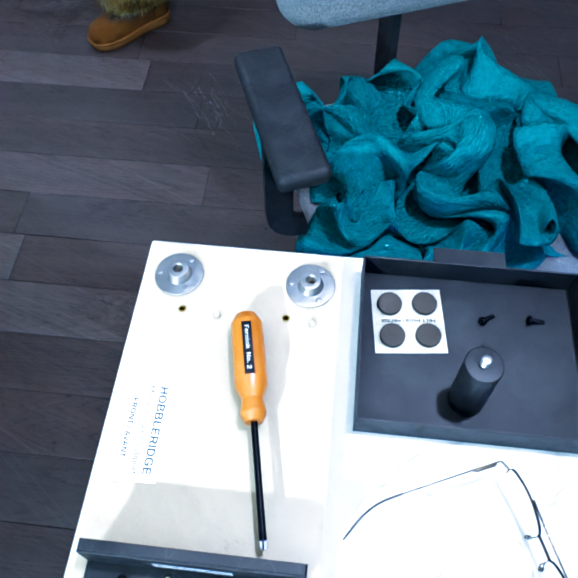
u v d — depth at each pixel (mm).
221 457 543
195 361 589
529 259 930
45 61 1893
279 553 503
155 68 1872
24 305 1462
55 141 1726
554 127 924
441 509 534
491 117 1020
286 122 811
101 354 1396
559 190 934
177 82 1840
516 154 945
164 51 1911
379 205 920
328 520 531
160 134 1735
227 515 518
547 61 1871
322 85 1828
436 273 643
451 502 537
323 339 600
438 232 942
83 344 1409
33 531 1207
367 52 1899
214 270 641
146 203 1612
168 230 1568
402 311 630
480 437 550
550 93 1056
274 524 514
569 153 1006
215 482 532
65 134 1739
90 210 1602
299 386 576
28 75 1862
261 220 1581
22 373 1374
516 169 997
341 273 637
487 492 541
